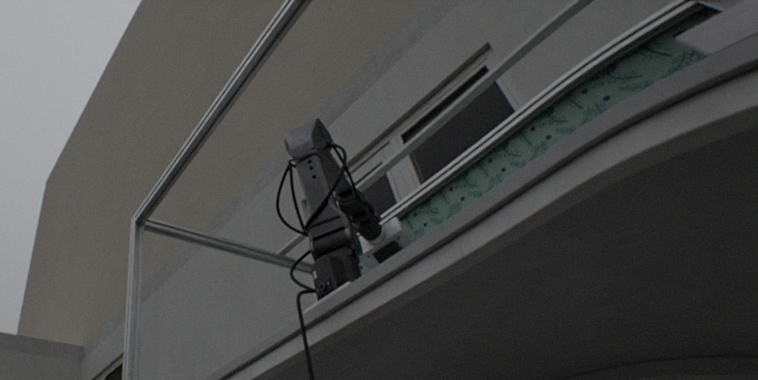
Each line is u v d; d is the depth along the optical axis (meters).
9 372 5.258
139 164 6.023
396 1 2.716
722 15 0.451
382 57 2.693
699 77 0.440
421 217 1.827
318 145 0.995
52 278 8.492
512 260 0.677
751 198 0.585
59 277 8.043
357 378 1.060
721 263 0.714
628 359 1.092
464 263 0.609
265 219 3.241
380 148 2.561
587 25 1.747
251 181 3.544
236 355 3.085
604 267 0.716
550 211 0.528
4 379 5.189
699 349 1.017
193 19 5.805
